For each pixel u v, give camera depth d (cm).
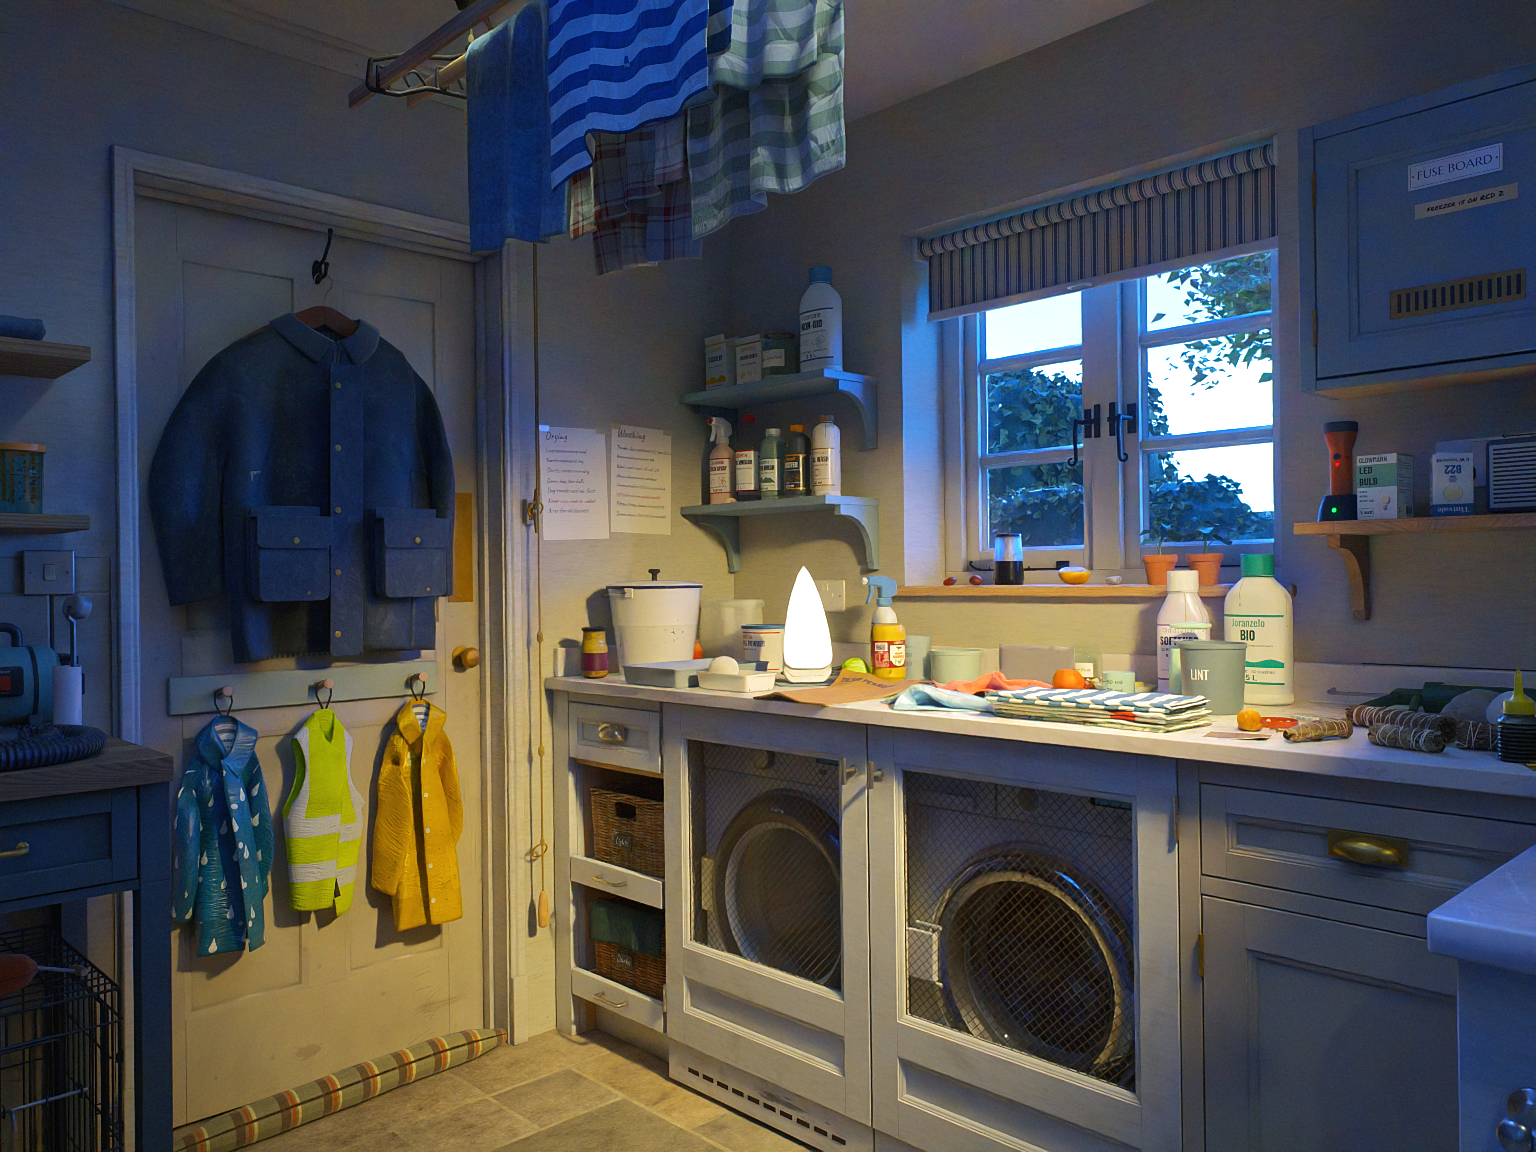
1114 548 273.4
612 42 163.8
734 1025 251.0
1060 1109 191.7
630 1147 237.2
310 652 264.6
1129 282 272.7
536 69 204.1
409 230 274.1
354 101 228.0
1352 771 155.7
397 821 273.1
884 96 293.9
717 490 328.7
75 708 203.4
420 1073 268.2
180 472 242.6
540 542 298.7
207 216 252.2
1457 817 148.9
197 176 240.0
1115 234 262.4
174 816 241.7
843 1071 227.6
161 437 244.4
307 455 260.5
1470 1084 83.9
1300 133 209.8
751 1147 236.6
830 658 269.4
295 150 255.7
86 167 227.2
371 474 268.1
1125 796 182.9
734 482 328.8
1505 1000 82.2
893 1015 217.7
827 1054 231.2
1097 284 264.8
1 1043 216.2
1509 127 186.6
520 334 295.1
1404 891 153.5
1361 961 157.5
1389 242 200.0
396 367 275.2
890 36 261.3
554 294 302.4
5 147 217.9
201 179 240.6
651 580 298.7
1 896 169.1
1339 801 159.4
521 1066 277.4
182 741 247.8
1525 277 185.5
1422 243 196.3
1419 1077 153.3
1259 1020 168.5
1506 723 149.9
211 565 246.5
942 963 216.2
